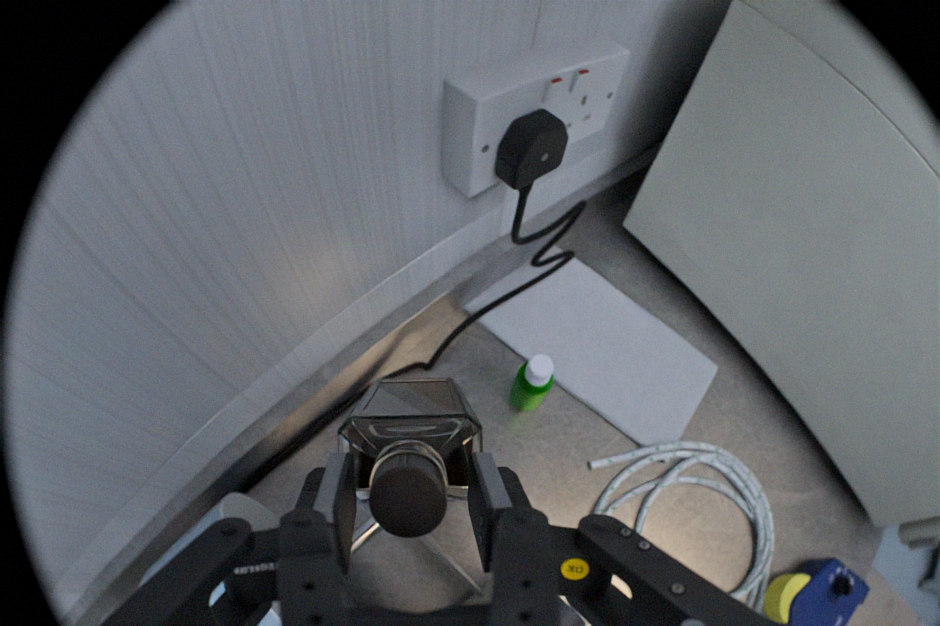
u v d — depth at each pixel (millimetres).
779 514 448
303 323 317
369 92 192
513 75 225
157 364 216
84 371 164
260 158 176
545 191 437
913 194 209
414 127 239
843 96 210
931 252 221
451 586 392
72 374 156
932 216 203
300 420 391
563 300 498
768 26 215
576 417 459
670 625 79
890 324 296
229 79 127
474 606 80
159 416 247
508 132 252
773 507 450
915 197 209
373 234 299
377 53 172
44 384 140
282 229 228
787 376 453
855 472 428
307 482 124
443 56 202
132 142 111
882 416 354
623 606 103
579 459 445
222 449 349
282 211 217
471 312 478
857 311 324
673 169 405
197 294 209
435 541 374
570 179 453
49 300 119
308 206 230
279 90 152
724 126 322
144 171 127
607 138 428
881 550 1364
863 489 427
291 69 147
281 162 189
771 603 389
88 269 132
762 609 408
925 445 313
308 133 187
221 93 130
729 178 359
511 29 212
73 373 157
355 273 320
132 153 115
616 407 462
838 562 387
